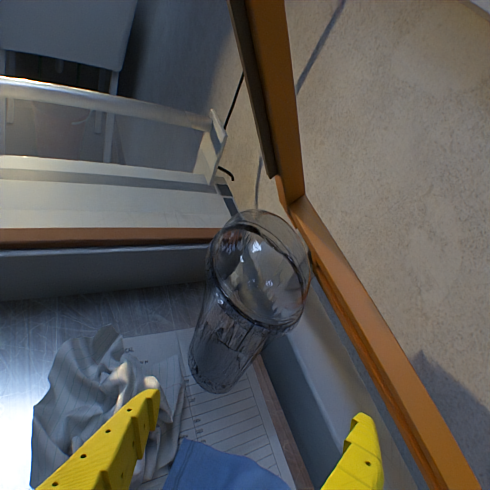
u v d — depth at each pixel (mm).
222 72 757
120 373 231
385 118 401
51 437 209
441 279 345
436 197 349
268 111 287
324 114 489
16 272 255
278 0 221
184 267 365
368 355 319
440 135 342
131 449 90
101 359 278
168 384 272
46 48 1069
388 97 396
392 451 331
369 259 427
